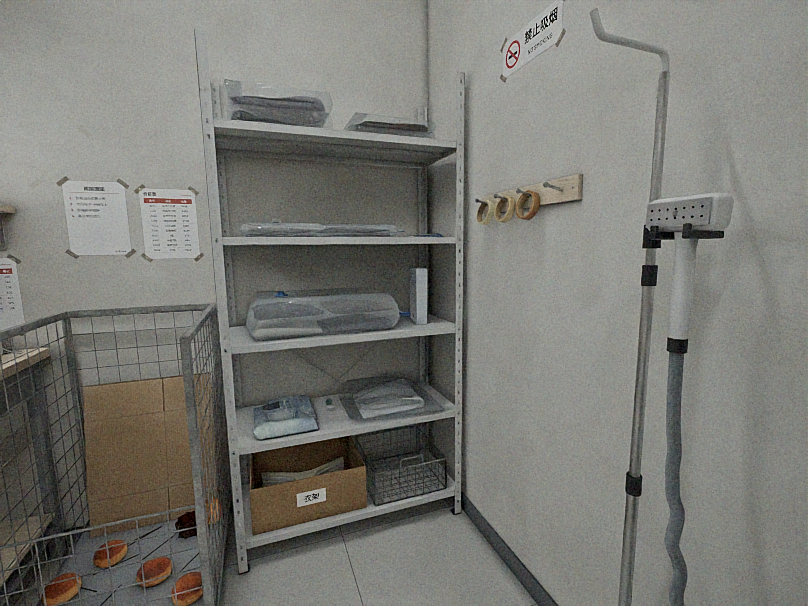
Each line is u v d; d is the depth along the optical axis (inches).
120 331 64.54
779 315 27.91
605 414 42.87
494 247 61.02
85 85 60.85
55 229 61.81
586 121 42.86
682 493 35.33
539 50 48.99
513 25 53.46
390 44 76.35
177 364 70.35
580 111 43.55
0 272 60.10
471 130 65.27
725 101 30.25
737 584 31.54
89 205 62.92
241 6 66.81
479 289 65.97
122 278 65.77
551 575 53.03
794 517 27.81
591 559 46.08
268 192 72.02
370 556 64.77
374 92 76.44
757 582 30.21
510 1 53.75
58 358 64.07
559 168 47.06
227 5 66.08
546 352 51.24
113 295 65.63
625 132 38.48
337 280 78.58
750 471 30.19
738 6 29.08
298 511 64.89
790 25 26.38
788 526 28.16
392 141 61.28
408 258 83.33
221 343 56.17
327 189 75.65
